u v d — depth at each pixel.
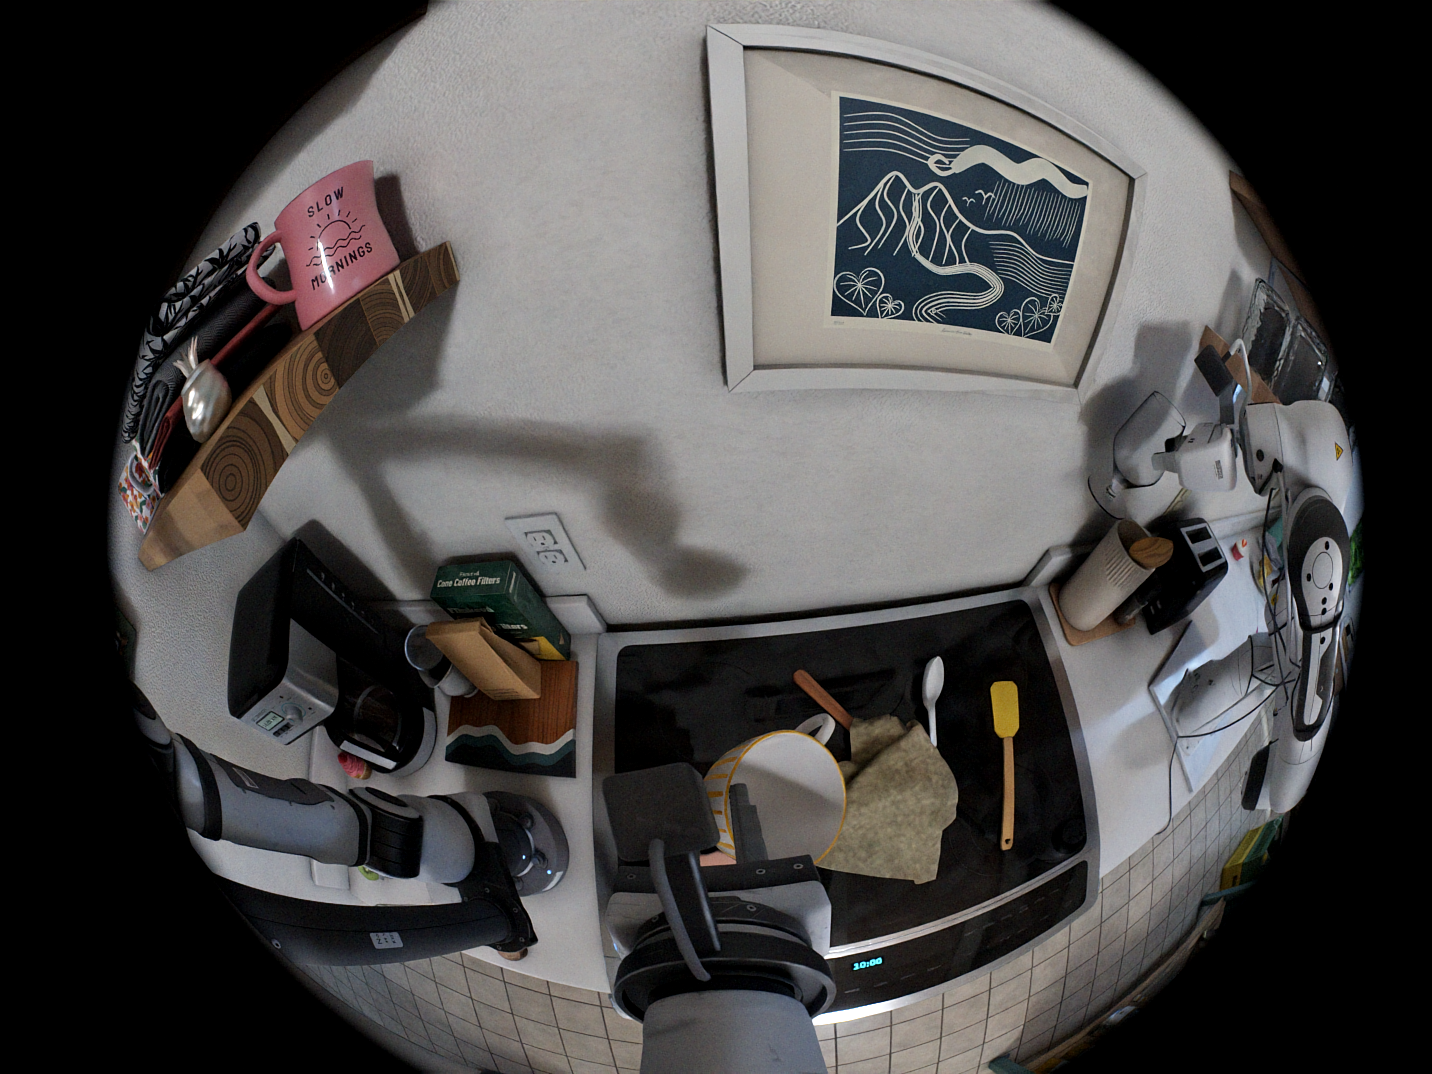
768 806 0.297
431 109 0.097
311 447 0.307
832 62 0.113
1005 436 0.402
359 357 0.141
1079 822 0.377
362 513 0.410
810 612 0.689
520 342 0.287
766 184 0.195
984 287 0.248
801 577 0.598
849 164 0.180
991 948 0.282
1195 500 0.530
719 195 0.195
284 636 0.252
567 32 0.080
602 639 0.642
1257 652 0.254
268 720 0.220
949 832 0.425
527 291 0.252
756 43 0.100
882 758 0.472
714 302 0.283
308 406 0.110
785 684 0.589
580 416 0.356
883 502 0.481
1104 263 0.200
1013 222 0.195
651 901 0.109
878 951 0.321
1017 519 0.529
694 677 0.601
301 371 0.100
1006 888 0.344
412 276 0.170
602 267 0.249
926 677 0.543
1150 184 0.111
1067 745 0.468
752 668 0.607
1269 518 0.674
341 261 0.117
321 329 0.106
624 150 0.177
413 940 0.109
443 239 0.196
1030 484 0.469
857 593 0.651
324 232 0.094
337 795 0.165
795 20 0.089
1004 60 0.077
